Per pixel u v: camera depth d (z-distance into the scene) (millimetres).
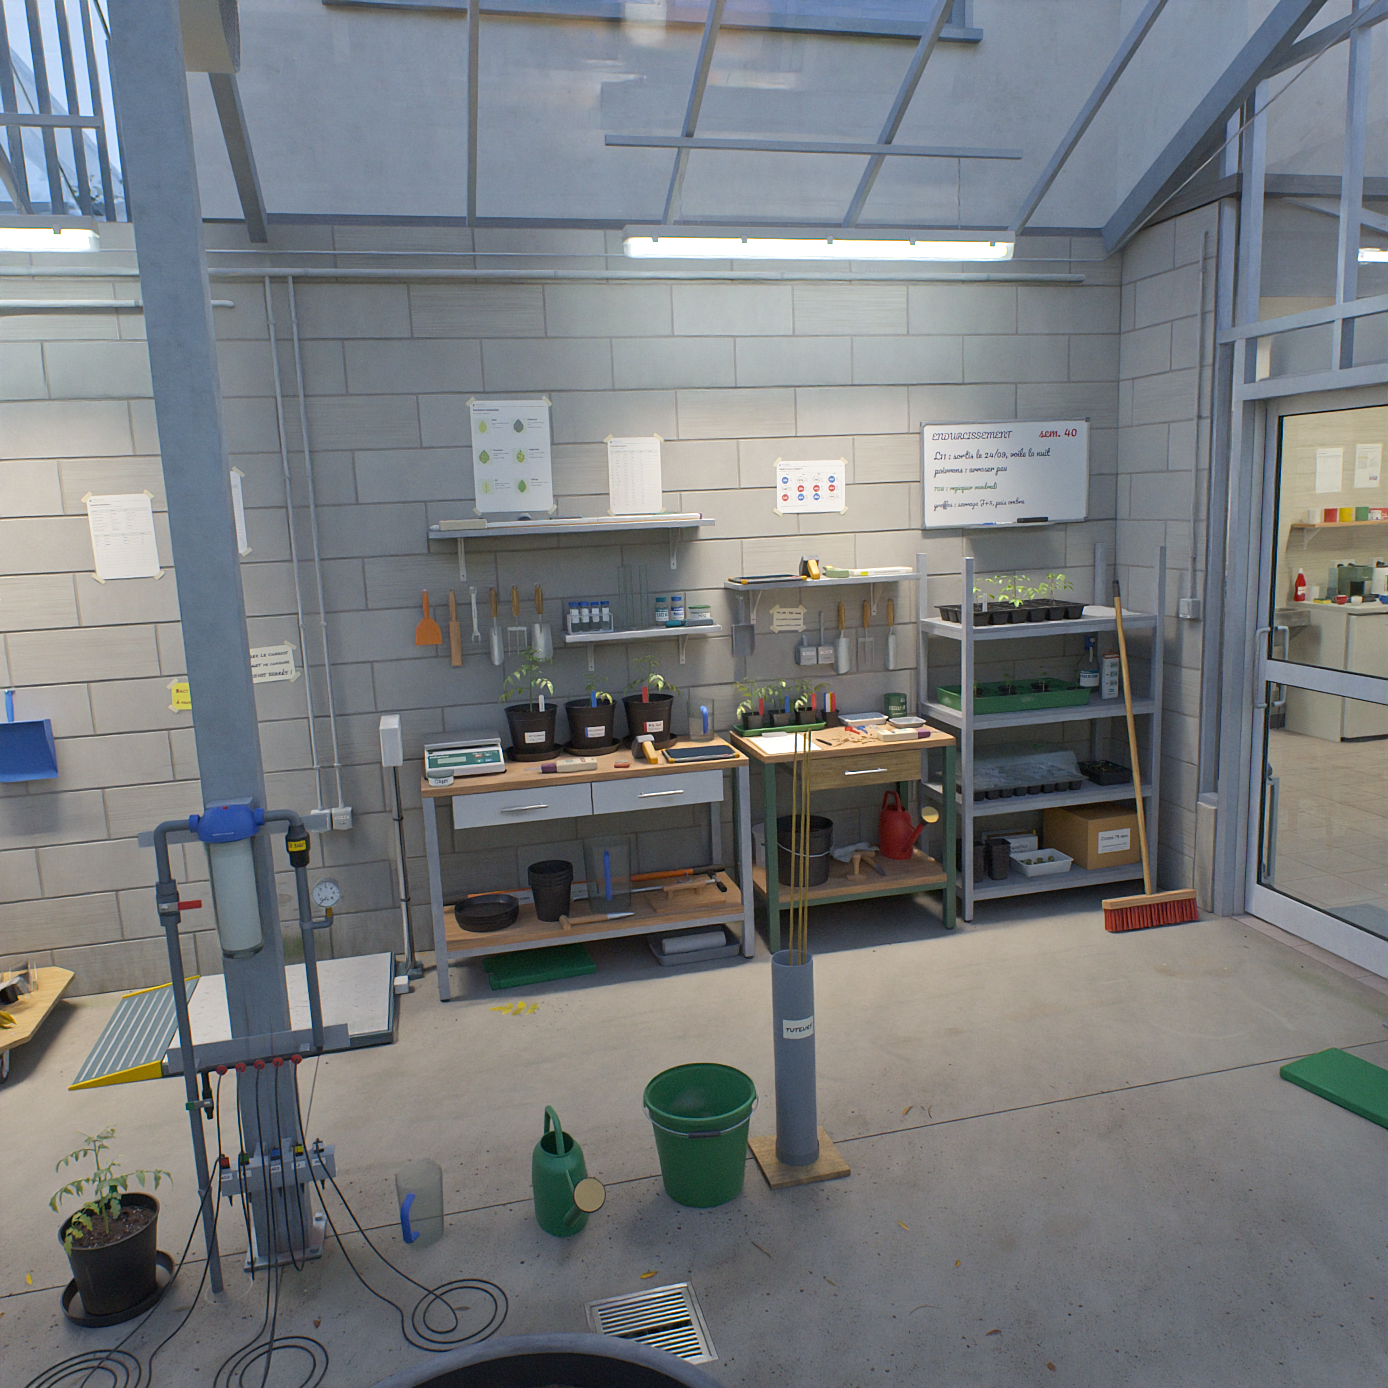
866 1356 2348
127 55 2263
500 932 4171
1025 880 4720
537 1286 2598
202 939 4367
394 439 4249
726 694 4732
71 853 4201
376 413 4219
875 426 4706
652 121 4487
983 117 4815
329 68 4177
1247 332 4193
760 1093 3396
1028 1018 3801
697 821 4790
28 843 4160
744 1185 2946
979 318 4743
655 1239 2746
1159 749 4746
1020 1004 3906
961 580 4688
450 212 4357
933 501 4810
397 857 4290
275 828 2566
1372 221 4396
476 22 3419
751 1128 3210
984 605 4511
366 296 4147
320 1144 2616
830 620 4793
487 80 4315
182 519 2422
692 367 4481
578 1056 3668
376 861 4486
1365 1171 2897
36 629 4056
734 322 4493
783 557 4698
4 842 4139
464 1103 3408
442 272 4166
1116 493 5034
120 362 3985
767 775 4281
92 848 4216
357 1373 2359
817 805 4914
